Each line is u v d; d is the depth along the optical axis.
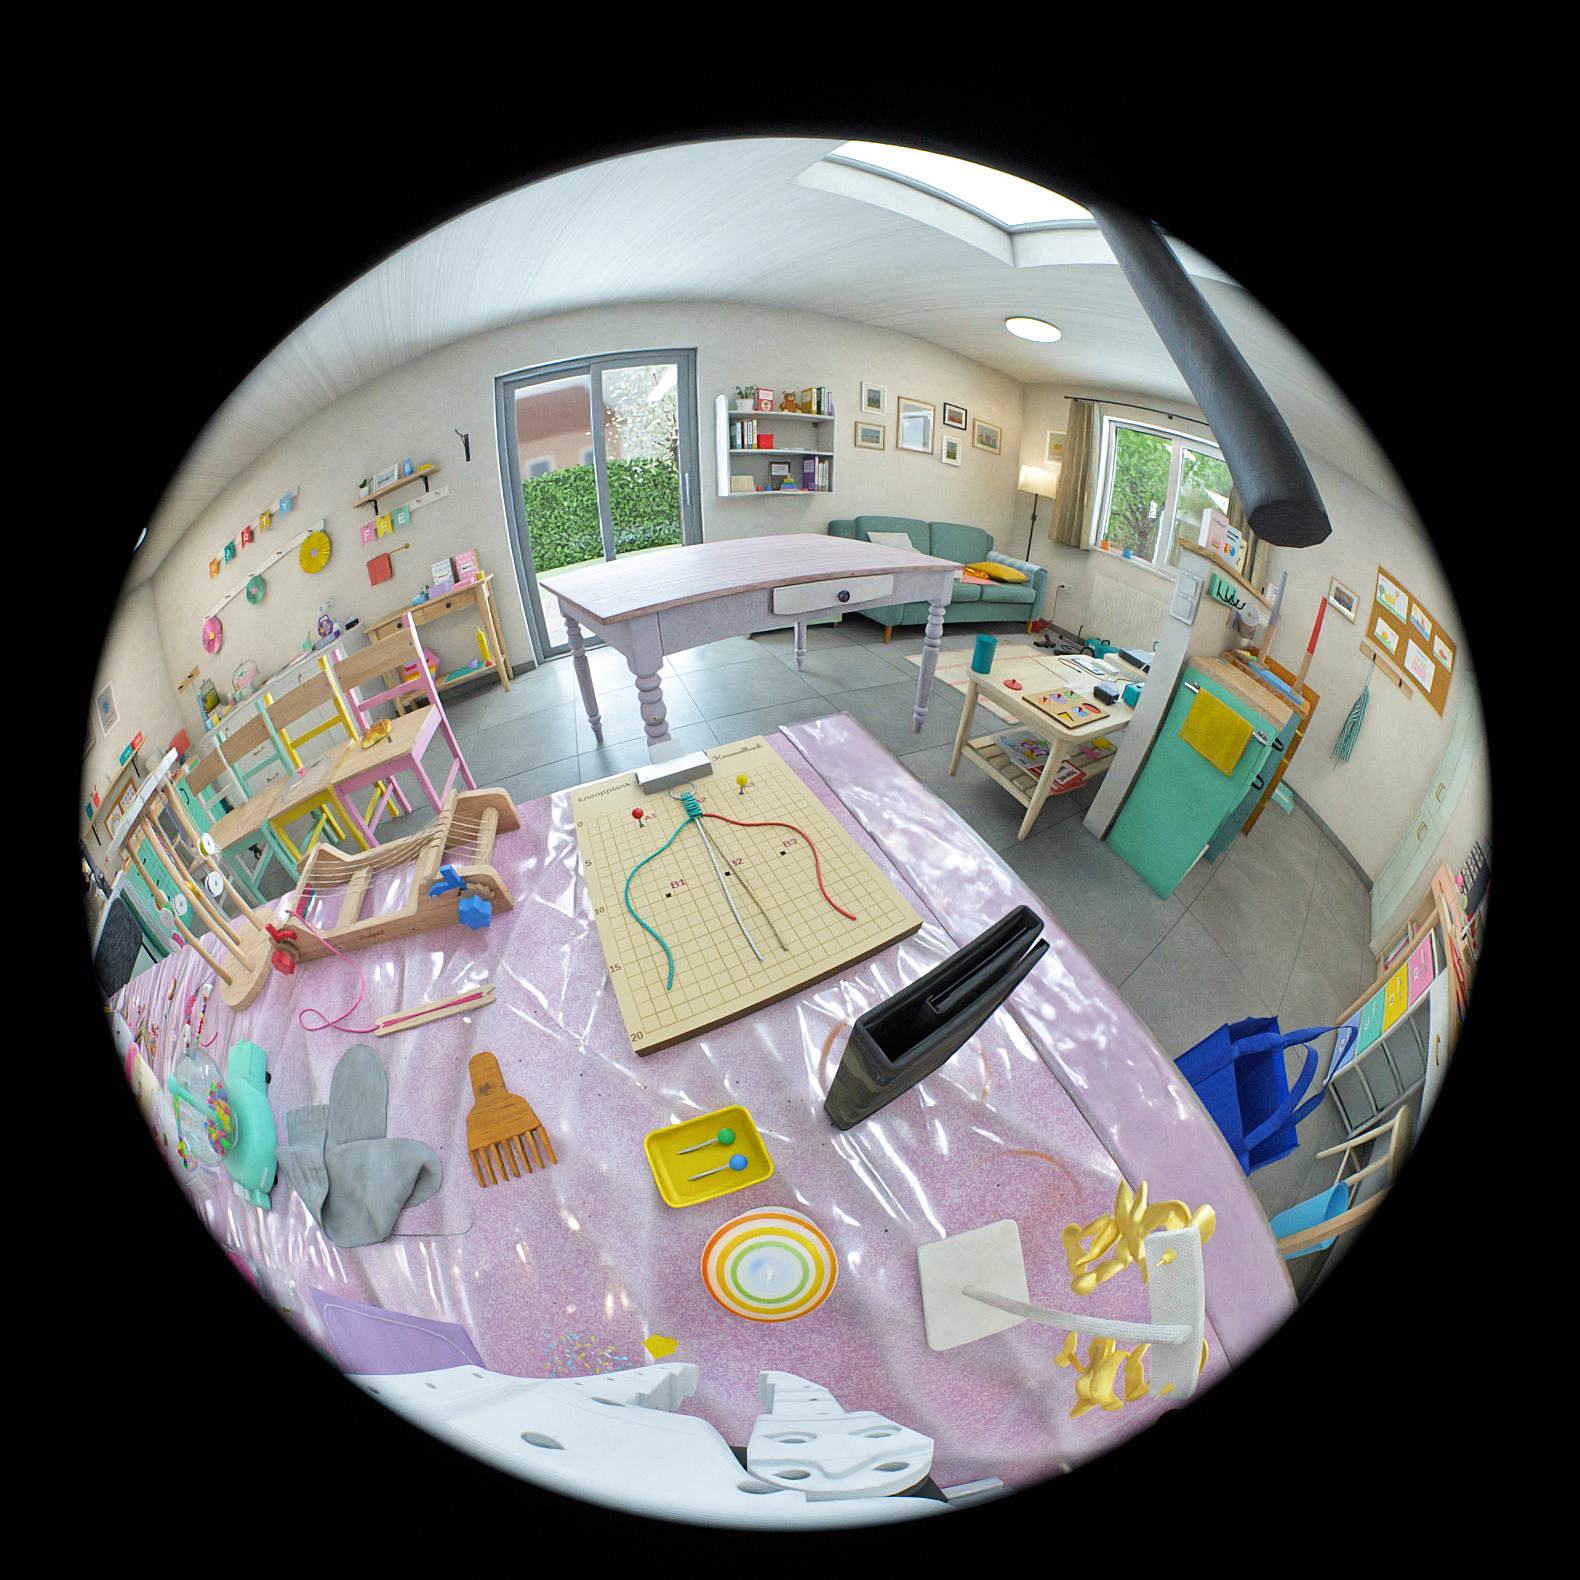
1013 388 2.272
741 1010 0.242
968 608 2.812
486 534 1.913
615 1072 0.220
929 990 0.136
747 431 2.007
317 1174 0.099
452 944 0.275
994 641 1.304
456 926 0.287
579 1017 0.244
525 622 2.417
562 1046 0.229
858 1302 0.124
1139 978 0.985
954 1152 0.185
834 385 2.048
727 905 0.296
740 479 2.228
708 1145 0.191
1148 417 1.474
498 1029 0.231
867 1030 0.127
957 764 1.640
